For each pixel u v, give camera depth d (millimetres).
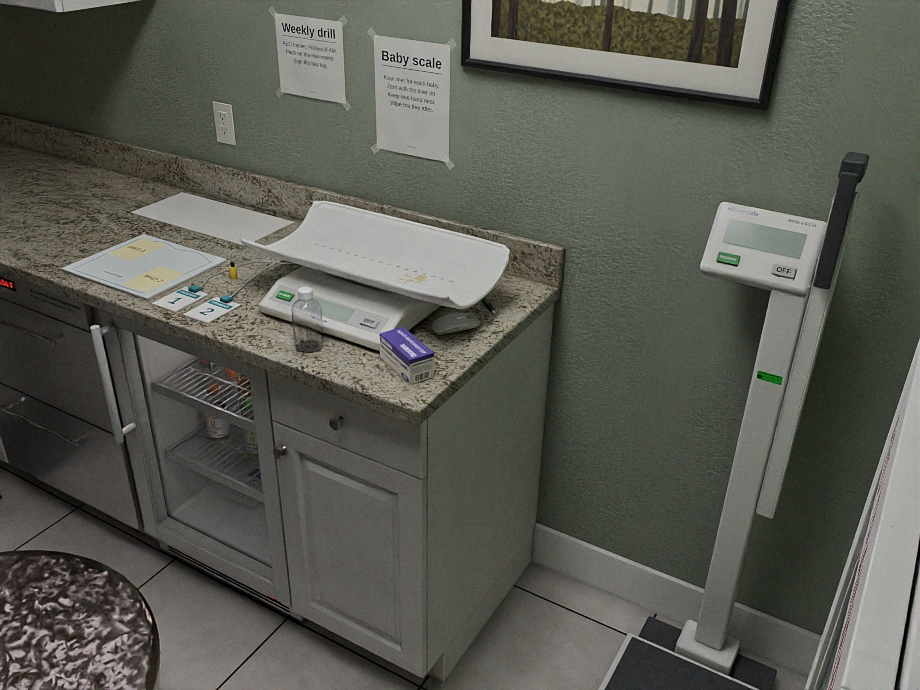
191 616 2336
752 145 1726
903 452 452
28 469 2653
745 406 1980
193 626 2306
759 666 2164
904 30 1510
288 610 2299
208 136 2505
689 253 1892
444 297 1728
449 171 2125
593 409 2207
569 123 1908
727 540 1985
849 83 1589
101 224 2371
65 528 2627
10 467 2878
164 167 2627
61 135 2821
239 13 2254
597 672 2201
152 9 2407
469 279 1923
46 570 1893
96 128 2749
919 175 1594
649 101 1795
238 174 2476
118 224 2373
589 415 2222
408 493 1777
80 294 2027
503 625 2329
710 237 1730
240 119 2412
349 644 2264
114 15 2493
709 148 1772
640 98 1802
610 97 1835
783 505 2039
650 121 1812
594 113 1868
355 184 2297
